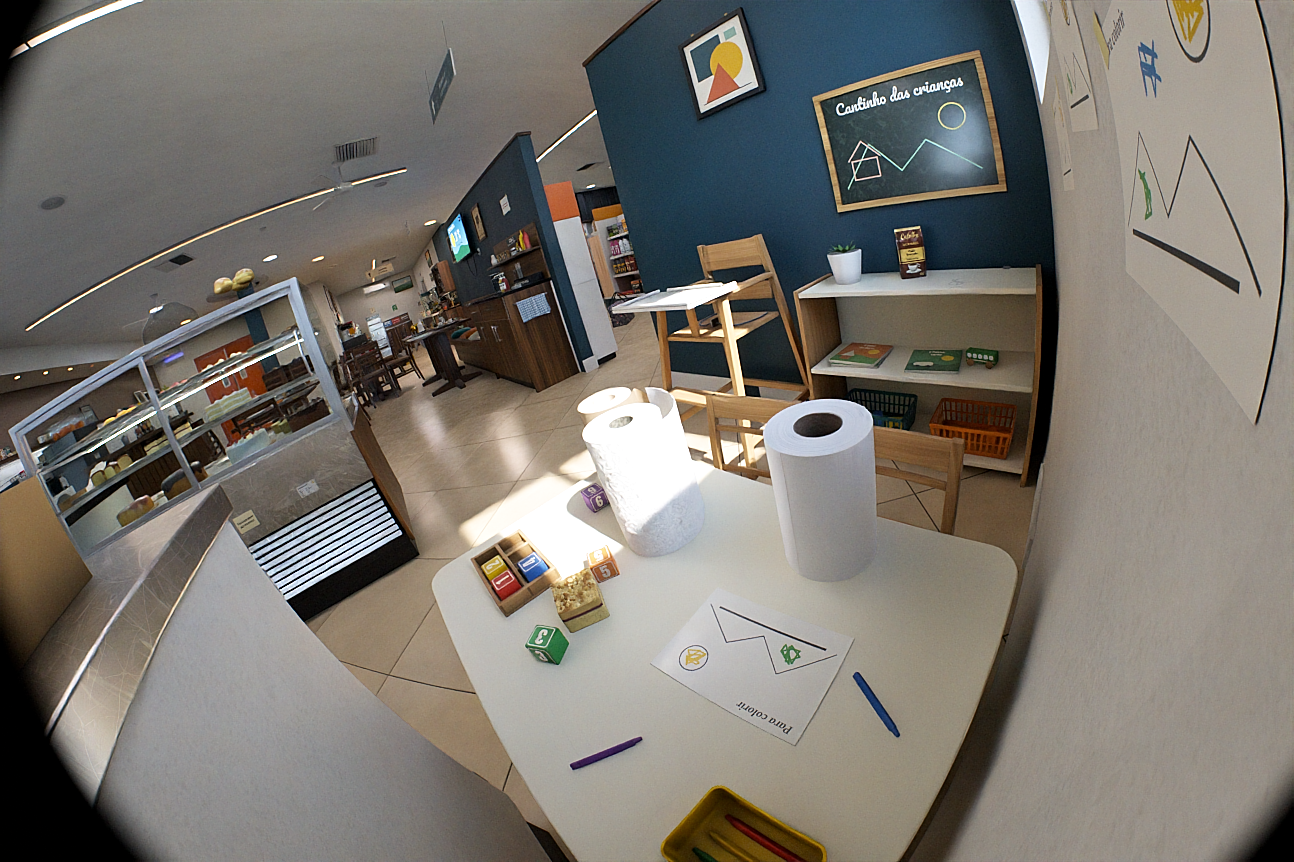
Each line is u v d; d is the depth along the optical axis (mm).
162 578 131
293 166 2407
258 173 2138
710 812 248
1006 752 198
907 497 1240
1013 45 819
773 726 327
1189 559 62
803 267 1740
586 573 558
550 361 3540
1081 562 212
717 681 396
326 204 3004
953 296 1303
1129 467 147
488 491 1985
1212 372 67
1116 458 177
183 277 2777
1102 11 108
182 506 228
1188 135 64
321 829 120
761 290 1742
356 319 11476
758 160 1667
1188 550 64
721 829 232
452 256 5766
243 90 1242
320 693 265
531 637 463
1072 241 479
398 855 163
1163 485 96
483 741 708
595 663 451
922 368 1268
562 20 2225
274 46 1124
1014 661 405
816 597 480
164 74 710
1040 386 1181
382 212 5041
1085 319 368
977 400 1366
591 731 356
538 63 2752
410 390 5299
